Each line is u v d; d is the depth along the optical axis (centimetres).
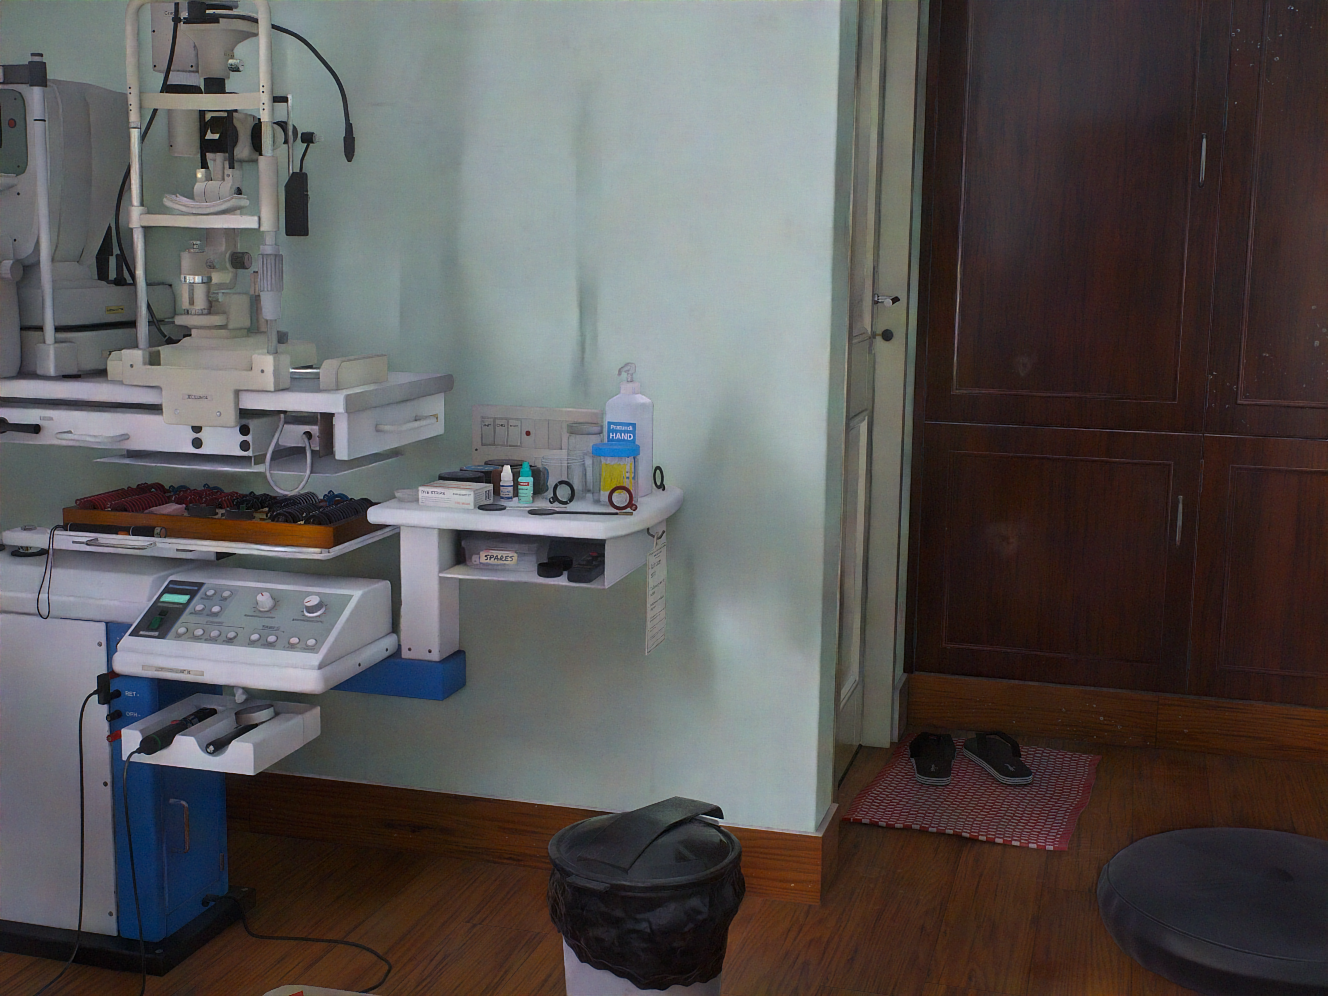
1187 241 348.9
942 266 364.0
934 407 369.1
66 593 246.2
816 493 268.8
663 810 224.9
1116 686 366.9
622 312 273.5
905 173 344.1
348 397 234.0
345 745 300.4
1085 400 359.6
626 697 283.5
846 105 266.3
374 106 280.3
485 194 277.1
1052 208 355.6
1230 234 346.4
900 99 342.1
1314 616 353.0
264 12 228.2
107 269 278.9
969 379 366.0
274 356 233.7
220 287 249.6
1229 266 347.3
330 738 301.0
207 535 244.0
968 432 367.8
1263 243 344.8
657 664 281.0
